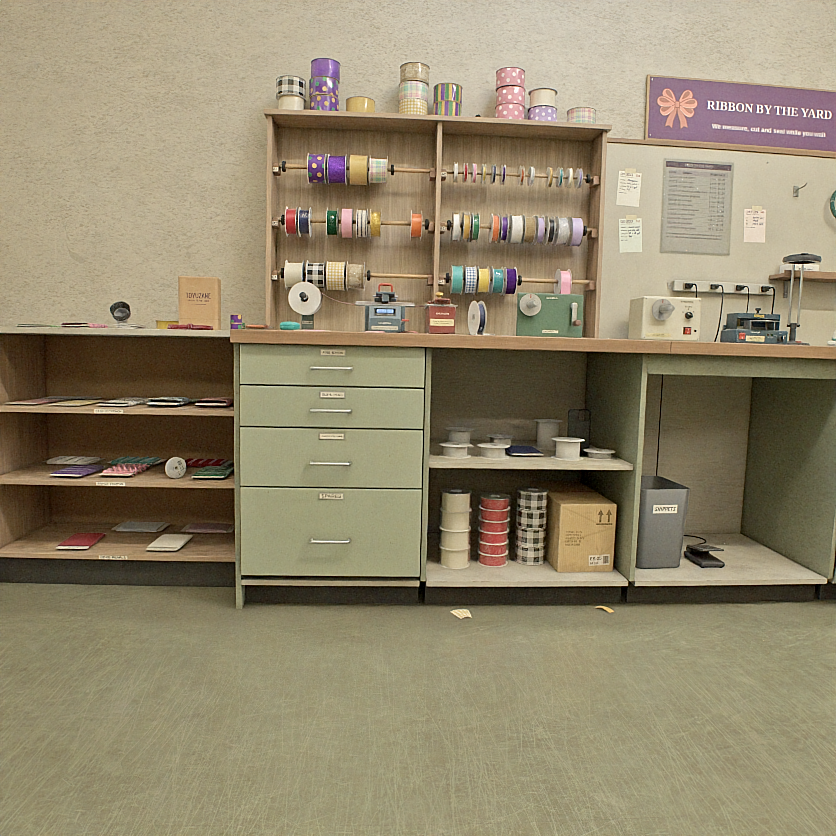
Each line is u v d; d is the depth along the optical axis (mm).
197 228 2577
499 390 2698
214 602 2184
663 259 2677
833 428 2234
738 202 2669
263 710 1535
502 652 1875
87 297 2580
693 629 2051
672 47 2604
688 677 1738
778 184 2671
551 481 2649
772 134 2647
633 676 1742
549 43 2577
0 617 1989
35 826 1116
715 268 2693
